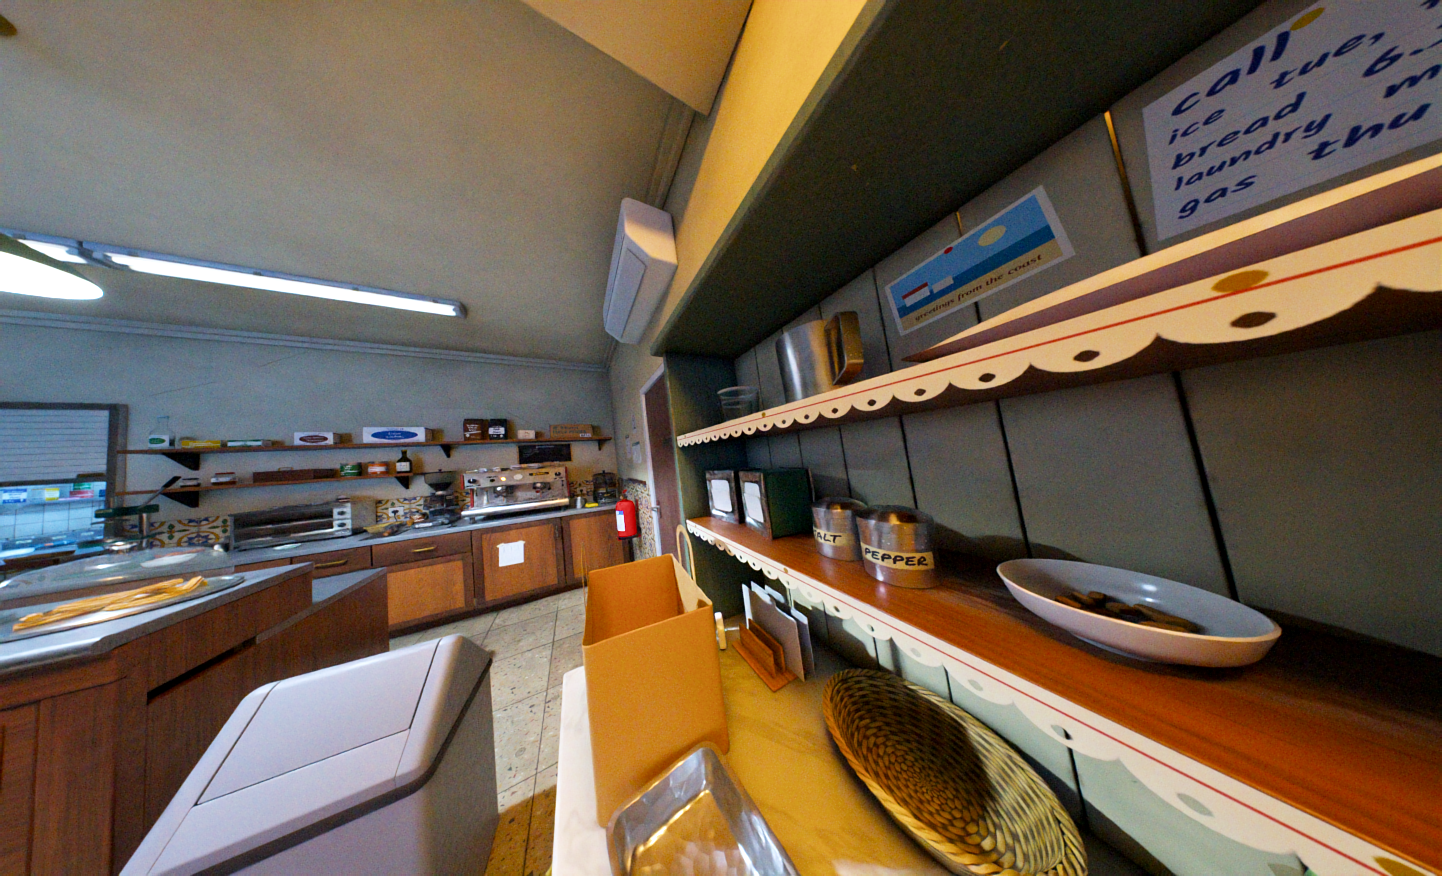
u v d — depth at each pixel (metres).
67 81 0.738
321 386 2.119
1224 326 0.096
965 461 0.308
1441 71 0.133
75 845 0.454
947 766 0.305
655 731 0.308
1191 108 0.186
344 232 1.240
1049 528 0.257
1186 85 0.187
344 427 2.149
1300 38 0.158
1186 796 0.207
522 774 0.930
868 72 0.184
